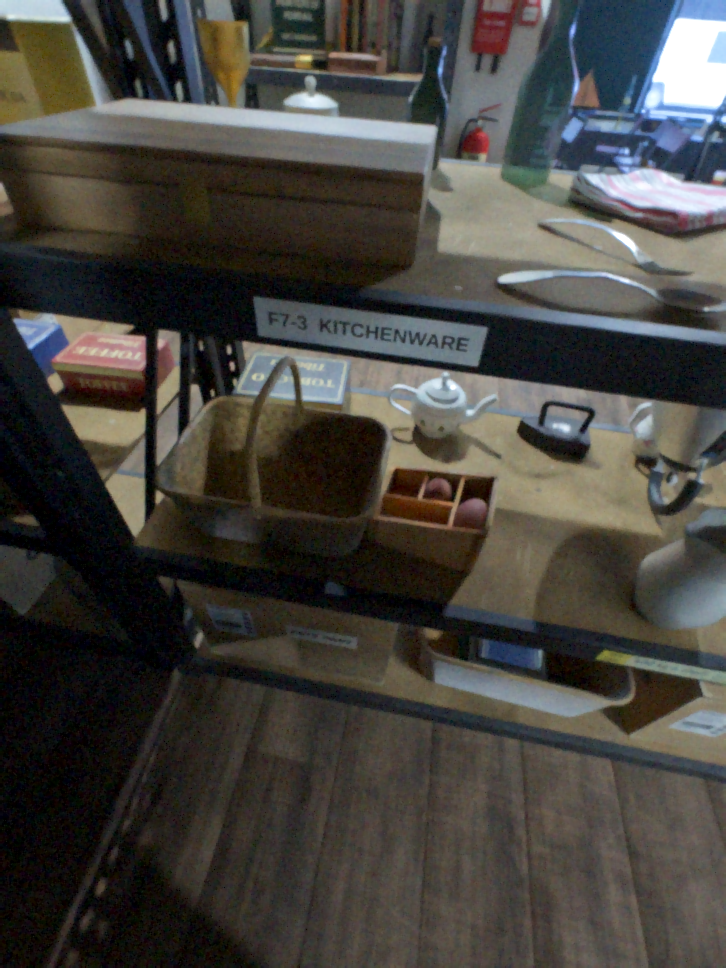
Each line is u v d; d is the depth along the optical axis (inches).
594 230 20.44
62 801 38.92
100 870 35.93
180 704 44.87
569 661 45.80
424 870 37.00
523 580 29.87
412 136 18.48
